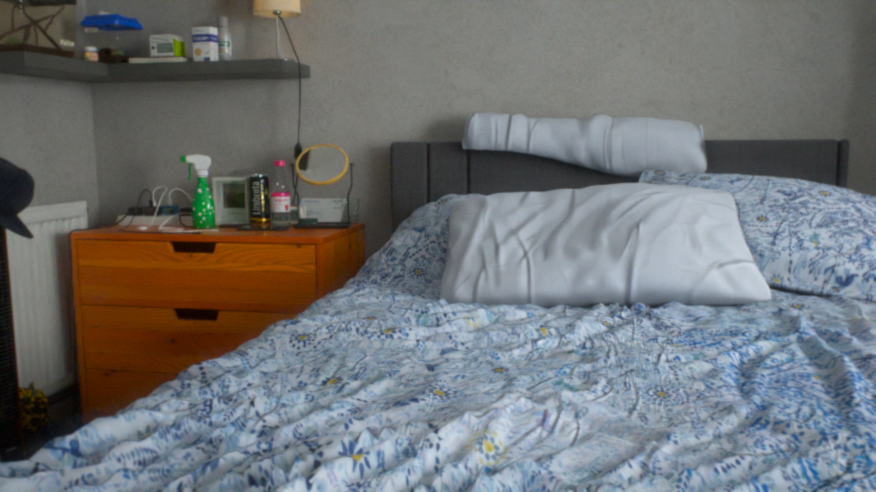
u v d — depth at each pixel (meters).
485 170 2.408
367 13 2.509
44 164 2.526
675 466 0.840
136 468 0.862
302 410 1.024
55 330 2.436
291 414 1.010
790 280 1.771
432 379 1.118
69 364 2.508
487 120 2.331
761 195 1.944
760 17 2.272
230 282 2.276
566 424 0.934
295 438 0.927
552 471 0.810
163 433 0.913
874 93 2.238
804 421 0.969
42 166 2.517
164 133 2.712
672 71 2.342
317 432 0.904
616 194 1.834
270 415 0.992
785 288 1.766
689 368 1.180
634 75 2.366
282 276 2.240
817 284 1.750
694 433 0.918
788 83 2.281
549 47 2.407
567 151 2.286
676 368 1.178
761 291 1.607
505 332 1.420
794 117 2.290
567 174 2.358
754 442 0.880
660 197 1.802
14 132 2.394
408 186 2.465
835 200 1.887
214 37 2.445
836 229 1.801
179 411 1.004
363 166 2.580
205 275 2.290
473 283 1.685
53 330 2.428
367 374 1.162
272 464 0.785
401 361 1.217
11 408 1.950
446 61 2.478
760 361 1.204
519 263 1.696
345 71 2.550
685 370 1.172
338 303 1.700
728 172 2.263
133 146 2.744
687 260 1.630
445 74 2.484
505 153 2.388
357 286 1.872
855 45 2.231
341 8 2.525
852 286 1.721
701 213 1.770
